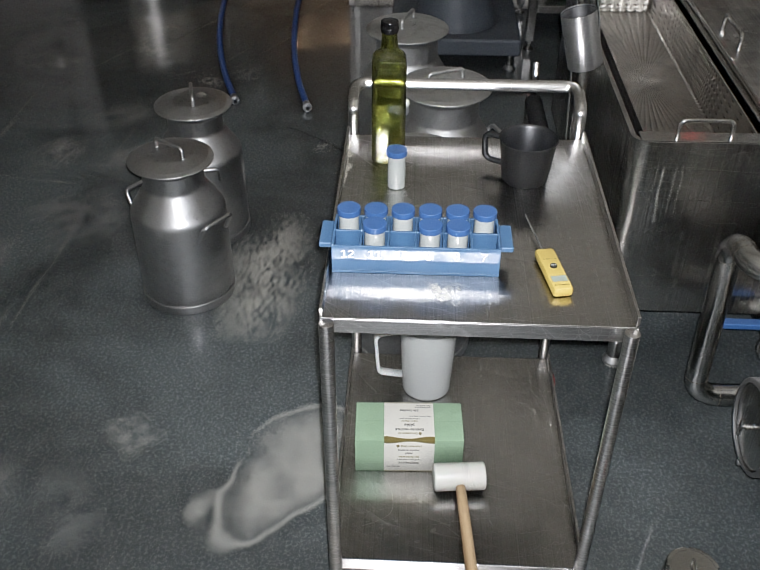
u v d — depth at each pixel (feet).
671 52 8.855
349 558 5.801
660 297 7.457
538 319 4.567
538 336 4.583
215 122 9.166
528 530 5.984
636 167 6.751
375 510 6.110
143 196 8.331
